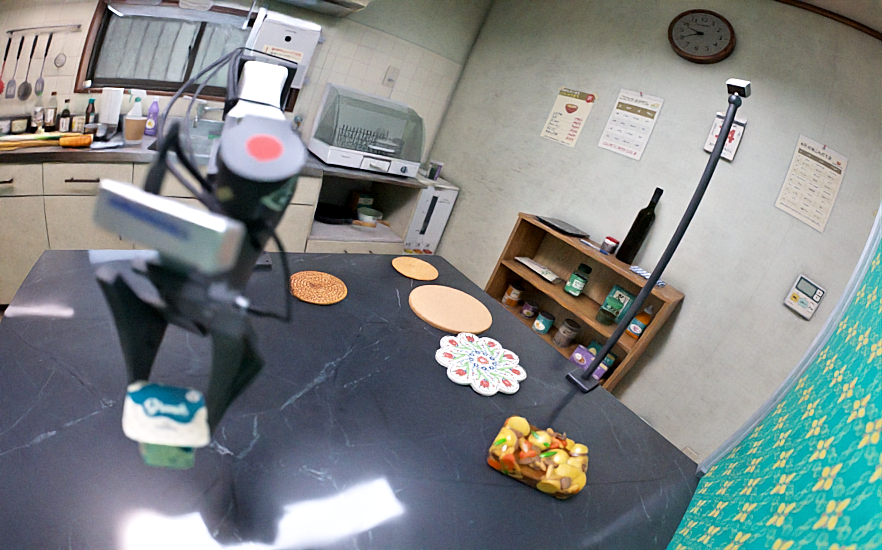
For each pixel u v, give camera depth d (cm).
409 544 25.7
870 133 42.4
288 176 18.5
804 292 68.7
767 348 79.1
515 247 143.3
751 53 72.8
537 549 27.8
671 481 41.5
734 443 40.4
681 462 46.5
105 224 11.0
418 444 39.9
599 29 121.5
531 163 157.8
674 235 51.3
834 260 60.8
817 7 40.2
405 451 38.2
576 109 136.8
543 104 150.4
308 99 153.1
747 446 35.1
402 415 44.0
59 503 9.3
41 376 18.8
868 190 47.7
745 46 73.7
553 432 44.4
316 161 141.5
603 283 130.3
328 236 151.7
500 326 77.6
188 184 21.8
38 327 23.4
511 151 167.0
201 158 95.9
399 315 68.2
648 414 111.7
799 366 33.7
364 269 81.7
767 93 72.6
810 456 16.5
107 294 13.9
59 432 15.7
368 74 163.3
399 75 173.7
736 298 89.8
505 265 141.5
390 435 39.9
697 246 101.4
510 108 166.2
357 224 165.3
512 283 152.9
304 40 120.9
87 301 33.9
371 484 31.9
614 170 125.9
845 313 27.7
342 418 39.8
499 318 81.1
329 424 38.1
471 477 37.0
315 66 144.1
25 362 18.0
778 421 30.8
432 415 45.8
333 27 135.4
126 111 96.0
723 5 74.1
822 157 60.7
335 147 135.8
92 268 40.2
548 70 146.2
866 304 21.5
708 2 78.7
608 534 30.6
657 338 112.5
